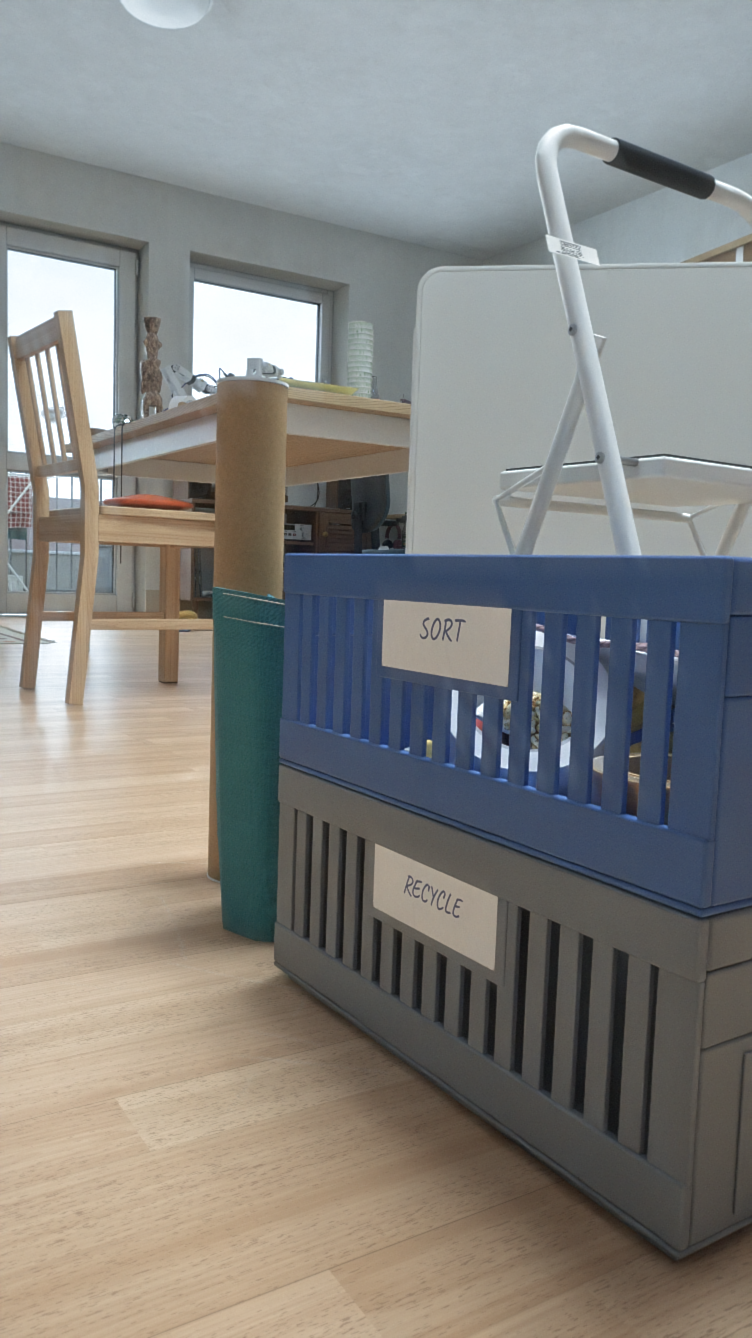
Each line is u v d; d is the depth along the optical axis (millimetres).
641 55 4309
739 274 1752
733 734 449
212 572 6310
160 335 5991
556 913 527
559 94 4676
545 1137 538
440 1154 560
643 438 1802
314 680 783
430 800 616
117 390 6048
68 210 5651
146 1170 536
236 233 6175
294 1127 582
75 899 962
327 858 806
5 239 5621
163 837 1193
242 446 982
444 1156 558
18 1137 562
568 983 523
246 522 989
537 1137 543
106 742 1816
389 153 5392
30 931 875
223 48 4373
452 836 599
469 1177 539
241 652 843
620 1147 494
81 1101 602
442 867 608
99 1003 736
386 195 5988
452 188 5844
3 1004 729
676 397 1786
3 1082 621
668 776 566
